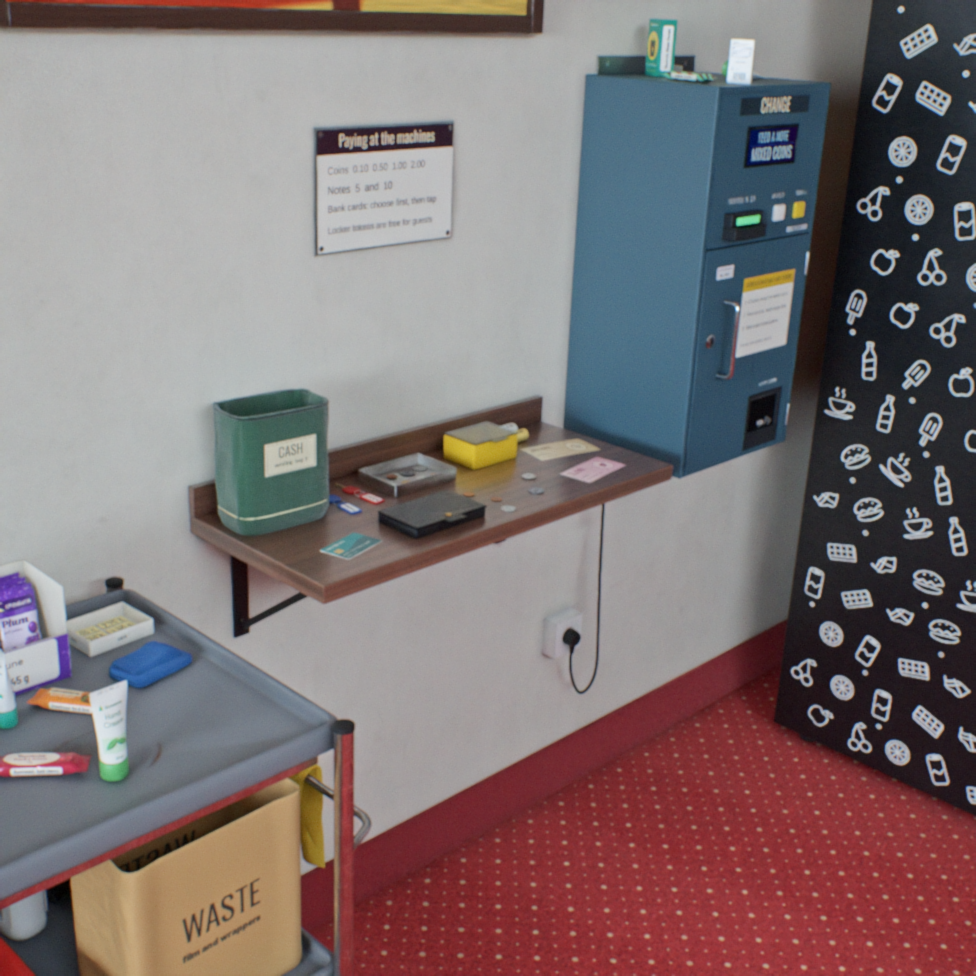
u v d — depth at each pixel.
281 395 2.034
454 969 2.425
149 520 1.989
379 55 2.049
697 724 3.280
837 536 2.980
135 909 1.469
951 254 2.635
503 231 2.357
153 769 1.485
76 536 1.906
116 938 1.508
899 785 3.057
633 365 2.467
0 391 1.759
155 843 1.648
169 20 1.748
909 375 2.762
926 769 2.953
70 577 1.919
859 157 2.730
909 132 2.640
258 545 1.939
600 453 2.390
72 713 1.591
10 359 1.756
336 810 1.571
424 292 2.261
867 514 2.911
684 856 2.772
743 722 3.298
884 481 2.862
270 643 2.238
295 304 2.070
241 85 1.888
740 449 2.571
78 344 1.821
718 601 3.278
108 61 1.735
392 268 2.193
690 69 2.597
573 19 2.330
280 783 1.647
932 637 2.865
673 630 3.164
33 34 1.654
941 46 2.553
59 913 1.785
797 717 3.179
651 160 2.329
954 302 2.654
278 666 2.267
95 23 1.676
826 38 2.912
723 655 3.354
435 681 2.580
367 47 2.028
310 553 1.919
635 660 3.081
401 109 2.110
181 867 1.504
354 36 2.005
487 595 2.619
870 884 2.707
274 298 2.038
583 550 2.808
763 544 3.359
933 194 2.633
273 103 1.935
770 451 3.250
